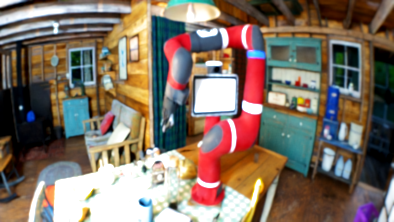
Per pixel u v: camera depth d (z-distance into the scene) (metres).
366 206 0.517
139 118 2.290
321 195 1.417
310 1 1.844
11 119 3.148
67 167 2.693
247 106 0.731
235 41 0.776
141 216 0.744
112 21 2.919
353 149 1.087
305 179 1.872
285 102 2.470
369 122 0.919
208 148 0.765
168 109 0.756
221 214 0.769
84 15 2.622
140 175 1.160
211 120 0.813
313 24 1.909
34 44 3.428
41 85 3.700
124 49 2.851
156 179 1.027
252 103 0.707
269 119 2.593
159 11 2.744
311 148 1.833
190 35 0.750
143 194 0.968
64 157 3.040
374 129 1.299
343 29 1.247
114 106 3.149
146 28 2.050
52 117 4.141
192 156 1.402
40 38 3.122
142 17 2.125
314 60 1.780
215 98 0.802
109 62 3.998
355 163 1.227
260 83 0.677
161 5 2.707
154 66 2.201
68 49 4.032
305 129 1.940
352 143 1.163
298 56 2.054
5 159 1.682
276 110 2.438
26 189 1.904
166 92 0.733
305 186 1.732
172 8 0.989
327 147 1.868
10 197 1.524
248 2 2.280
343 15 1.136
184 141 2.662
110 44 3.801
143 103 2.338
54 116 4.172
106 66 3.670
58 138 3.895
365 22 0.763
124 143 2.149
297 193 1.676
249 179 1.008
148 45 2.097
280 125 2.389
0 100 2.509
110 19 2.893
